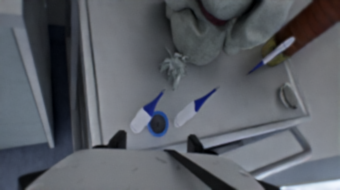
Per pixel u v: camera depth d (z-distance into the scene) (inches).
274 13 10.62
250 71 18.84
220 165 3.72
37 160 39.69
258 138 27.15
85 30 12.38
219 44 14.03
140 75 13.76
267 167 17.32
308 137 24.76
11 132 29.63
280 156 28.14
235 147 30.93
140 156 3.76
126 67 13.45
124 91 12.81
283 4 10.42
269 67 21.80
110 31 13.77
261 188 3.06
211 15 12.51
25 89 21.30
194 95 15.47
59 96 45.39
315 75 23.70
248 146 32.99
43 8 34.55
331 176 22.78
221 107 16.42
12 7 12.40
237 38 12.13
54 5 41.84
